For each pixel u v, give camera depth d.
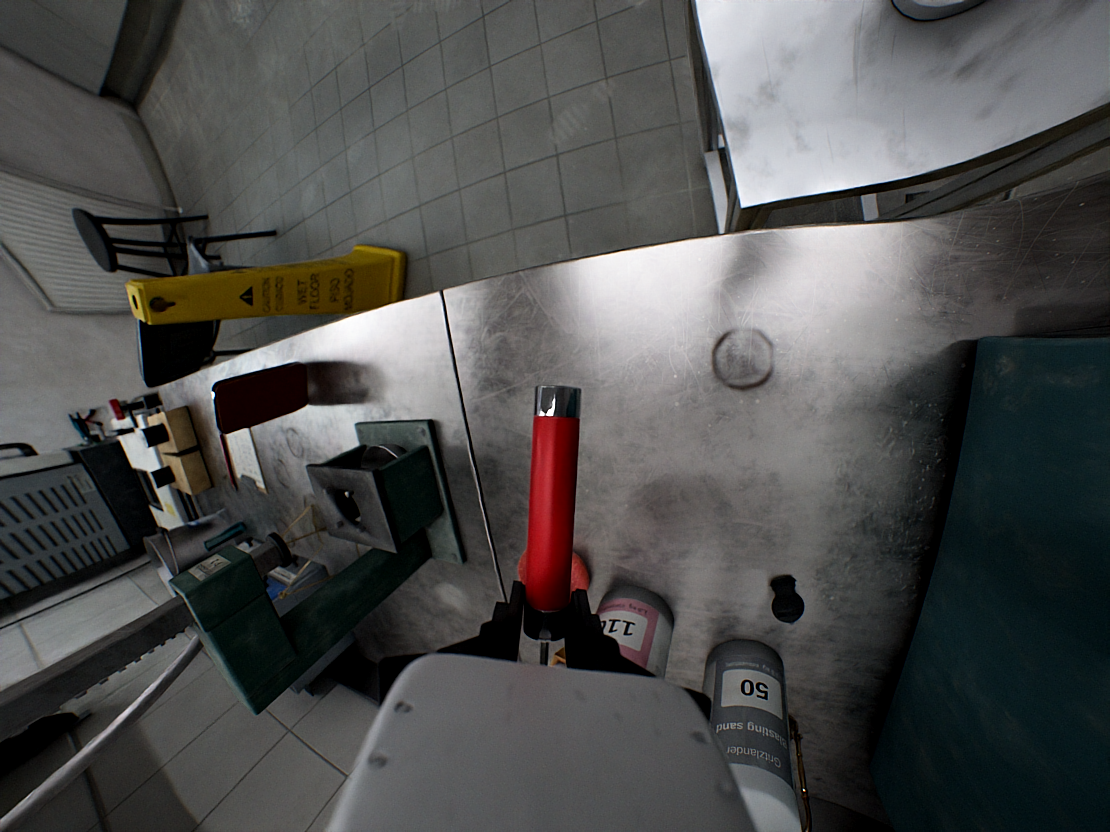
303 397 0.554
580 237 1.161
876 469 0.281
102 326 1.862
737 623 0.379
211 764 0.550
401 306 0.431
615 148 1.031
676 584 0.395
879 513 0.288
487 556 0.498
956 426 0.243
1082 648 0.163
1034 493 0.176
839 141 0.277
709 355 0.314
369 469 0.387
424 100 1.205
